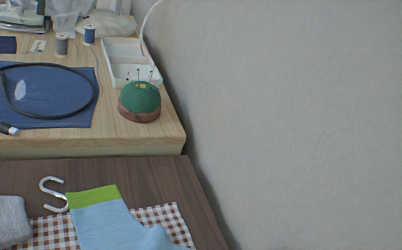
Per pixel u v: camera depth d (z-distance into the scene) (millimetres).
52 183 395
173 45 675
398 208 212
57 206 369
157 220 395
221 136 473
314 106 295
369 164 237
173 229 388
